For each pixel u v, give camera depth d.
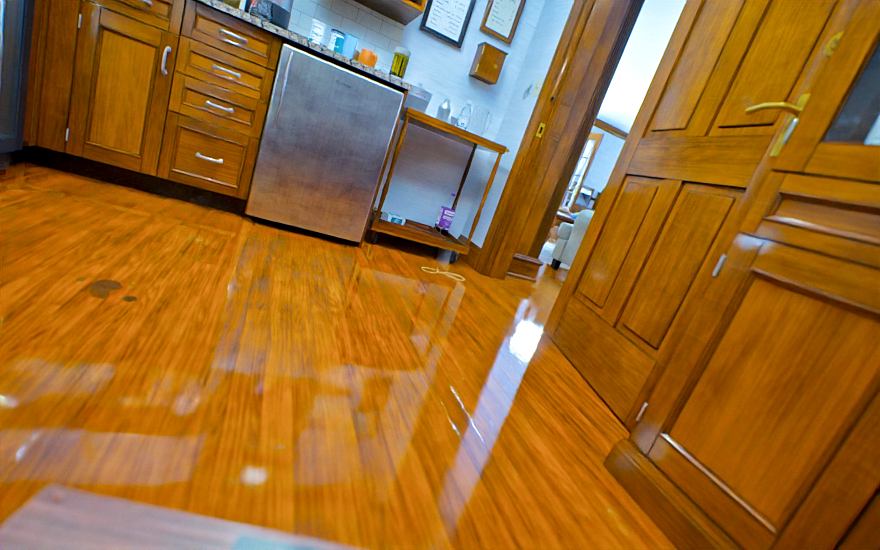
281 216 2.126
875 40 0.774
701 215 1.286
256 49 1.894
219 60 1.856
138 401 0.766
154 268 1.286
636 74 5.193
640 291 1.451
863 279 0.715
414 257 2.605
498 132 3.011
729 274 0.917
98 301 1.022
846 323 0.729
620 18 2.709
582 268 1.842
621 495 0.992
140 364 0.861
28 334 0.834
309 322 1.294
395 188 2.920
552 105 2.529
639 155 1.675
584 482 0.991
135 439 0.688
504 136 2.916
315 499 0.696
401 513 0.728
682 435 0.942
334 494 0.718
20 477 0.570
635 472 1.002
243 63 1.890
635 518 0.929
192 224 1.789
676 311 1.279
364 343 1.285
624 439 1.058
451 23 2.646
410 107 2.481
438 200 3.054
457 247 2.701
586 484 0.986
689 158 1.400
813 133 0.829
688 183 1.388
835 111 0.804
